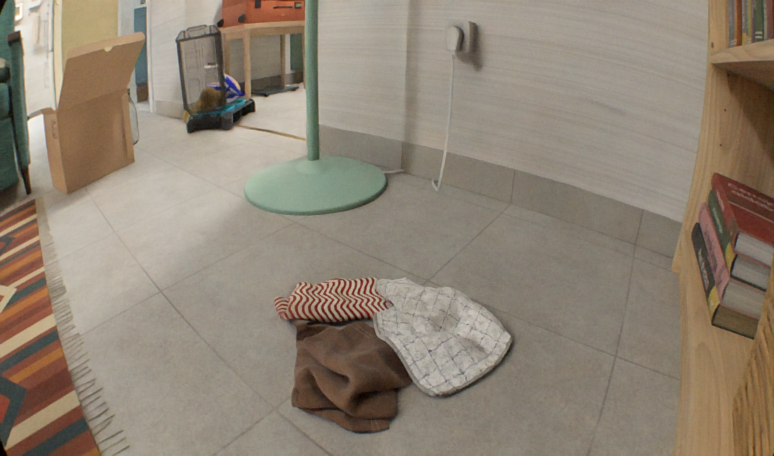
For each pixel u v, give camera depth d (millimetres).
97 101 1033
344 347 497
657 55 623
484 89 905
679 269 657
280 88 2546
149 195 966
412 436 394
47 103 3994
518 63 832
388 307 575
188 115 1608
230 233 784
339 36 1118
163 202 923
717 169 552
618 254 736
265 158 1232
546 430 389
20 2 2921
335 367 440
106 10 2310
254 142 1409
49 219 820
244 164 1181
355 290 614
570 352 499
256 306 581
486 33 854
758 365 213
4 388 310
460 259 719
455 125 984
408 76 1021
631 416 385
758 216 359
